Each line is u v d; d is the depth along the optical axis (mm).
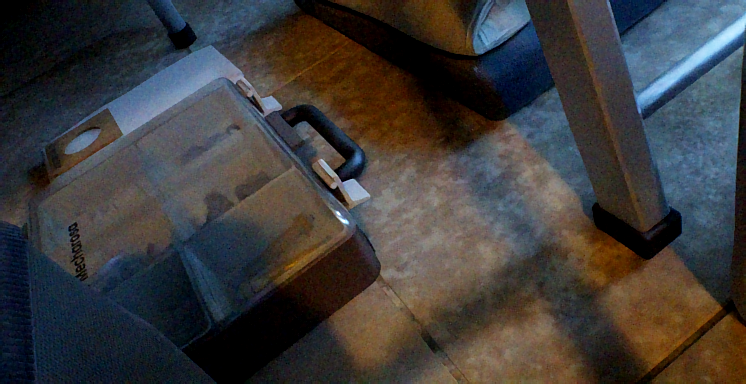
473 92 444
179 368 196
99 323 169
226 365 352
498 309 341
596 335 310
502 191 403
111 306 184
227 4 837
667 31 458
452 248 384
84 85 814
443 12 446
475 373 319
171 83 688
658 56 442
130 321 188
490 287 353
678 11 470
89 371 146
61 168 619
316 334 375
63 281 167
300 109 506
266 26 737
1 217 634
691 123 386
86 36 958
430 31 459
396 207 429
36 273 155
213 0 868
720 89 397
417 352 340
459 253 379
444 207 412
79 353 148
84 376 142
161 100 665
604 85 275
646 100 305
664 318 304
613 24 267
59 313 152
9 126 806
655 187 311
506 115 444
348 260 361
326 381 349
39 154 710
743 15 322
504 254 366
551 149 414
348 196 388
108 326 172
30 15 1171
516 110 447
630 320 309
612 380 291
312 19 704
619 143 291
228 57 713
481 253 373
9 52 1046
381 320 365
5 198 661
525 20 450
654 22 471
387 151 478
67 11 1099
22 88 893
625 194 309
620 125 287
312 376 355
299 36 685
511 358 318
